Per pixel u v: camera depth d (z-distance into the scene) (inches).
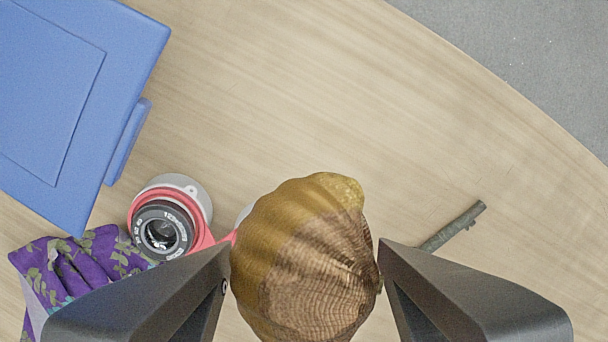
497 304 3.08
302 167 11.30
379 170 11.37
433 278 3.86
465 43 40.42
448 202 11.73
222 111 10.75
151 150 11.04
